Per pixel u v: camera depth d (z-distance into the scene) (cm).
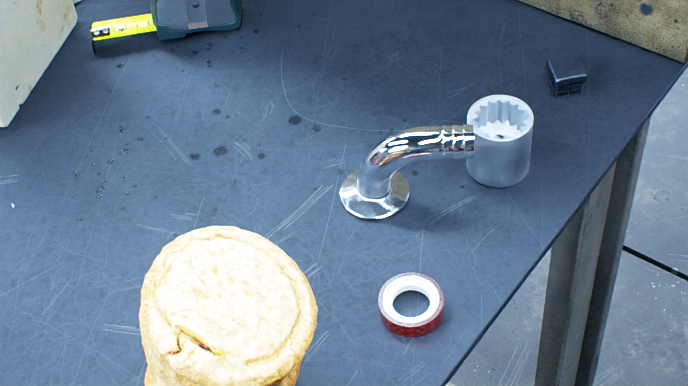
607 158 71.3
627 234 178.1
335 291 65.6
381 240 68.1
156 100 79.5
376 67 79.9
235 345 47.3
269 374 47.6
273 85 79.5
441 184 71.0
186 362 46.7
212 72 81.2
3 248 70.5
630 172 91.4
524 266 65.6
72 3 85.9
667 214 180.3
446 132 65.5
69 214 72.1
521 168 69.3
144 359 63.3
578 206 68.7
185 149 75.5
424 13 83.9
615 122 73.6
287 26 84.3
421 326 61.9
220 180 73.1
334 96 78.0
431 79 78.4
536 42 80.2
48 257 69.6
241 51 82.6
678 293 168.9
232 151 75.0
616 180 93.3
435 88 77.6
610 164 71.0
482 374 161.8
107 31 83.5
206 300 47.9
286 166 73.5
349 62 80.5
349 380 61.0
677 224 178.6
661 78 76.2
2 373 63.5
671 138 192.5
